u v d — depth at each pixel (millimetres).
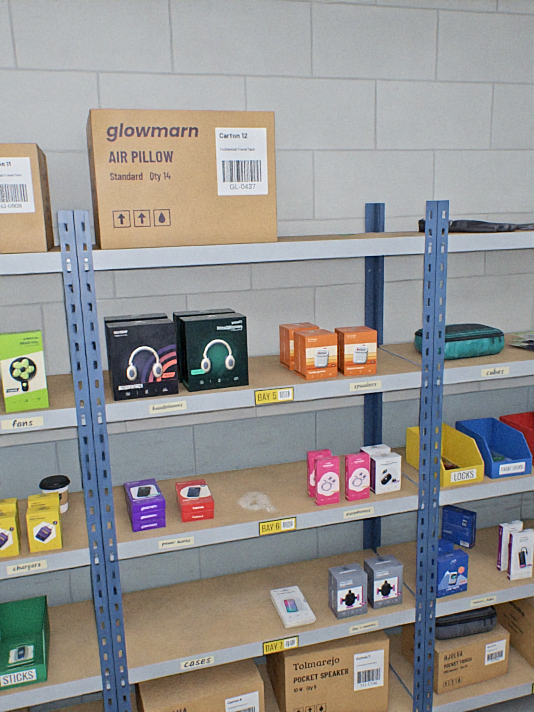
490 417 2371
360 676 2169
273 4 2015
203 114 1653
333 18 2075
